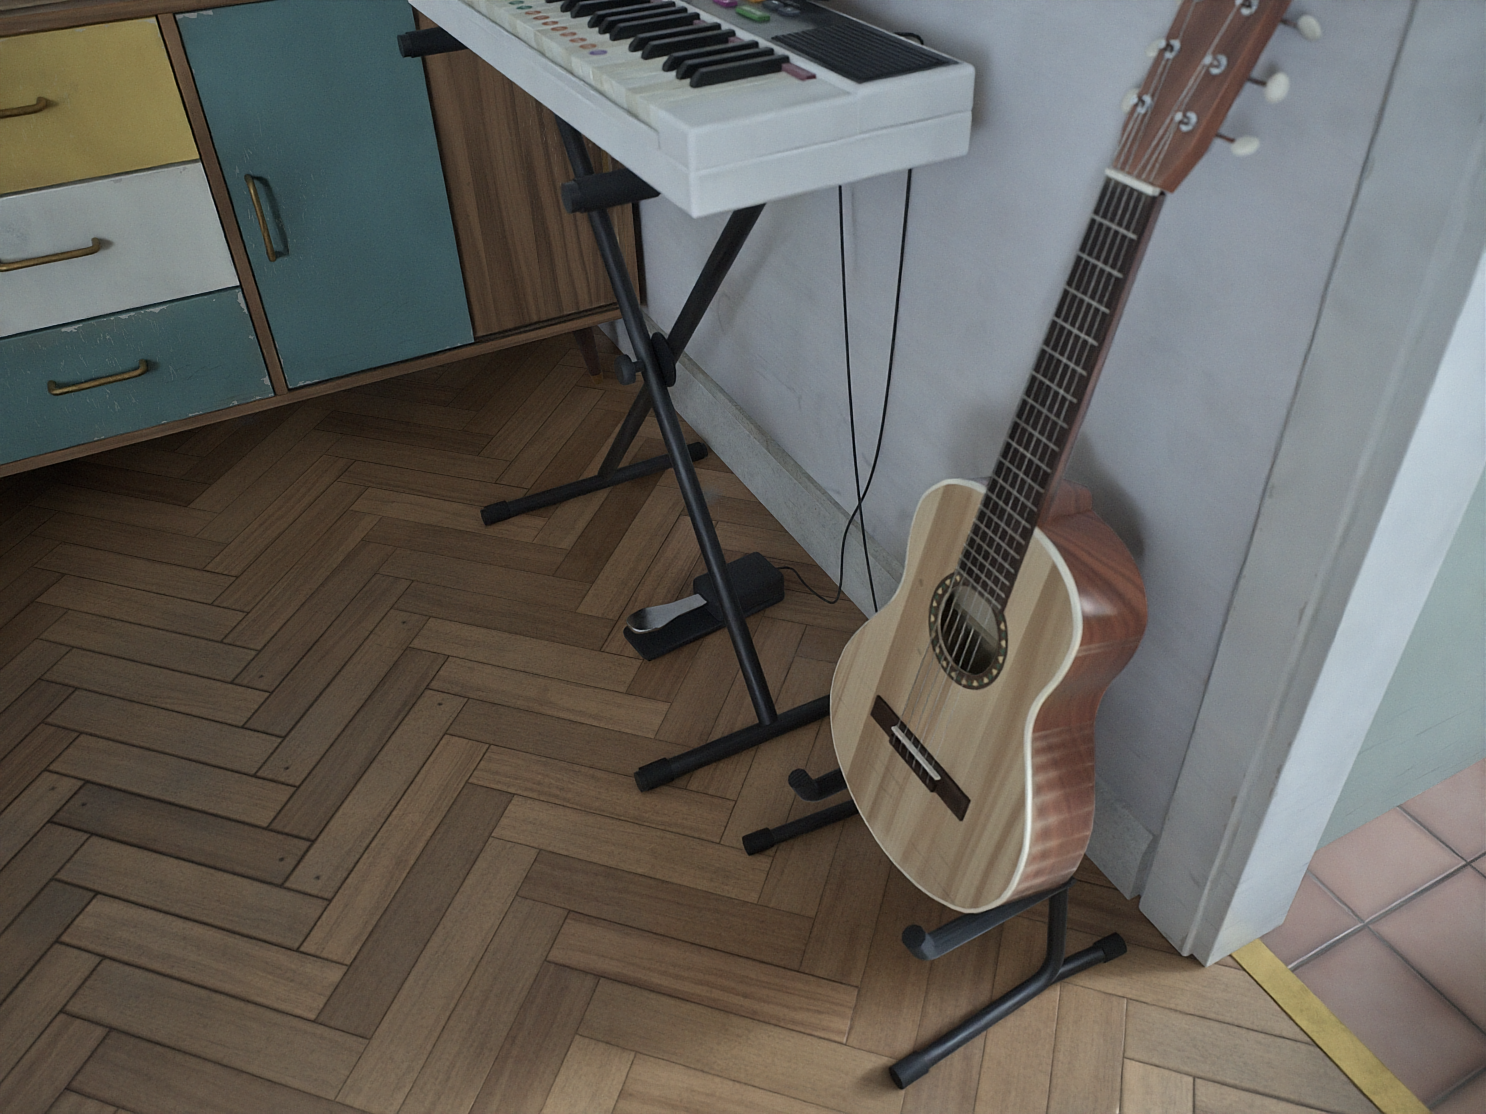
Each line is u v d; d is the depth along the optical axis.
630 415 1.610
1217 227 0.889
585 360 2.103
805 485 1.681
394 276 1.794
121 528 1.828
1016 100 1.046
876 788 1.157
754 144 0.881
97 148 1.512
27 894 1.296
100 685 1.553
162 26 1.473
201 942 1.242
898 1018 1.154
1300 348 0.855
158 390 1.715
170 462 1.972
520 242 1.876
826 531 1.653
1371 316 0.777
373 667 1.567
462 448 1.982
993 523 0.962
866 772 1.170
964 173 1.146
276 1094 1.110
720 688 1.518
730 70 0.947
